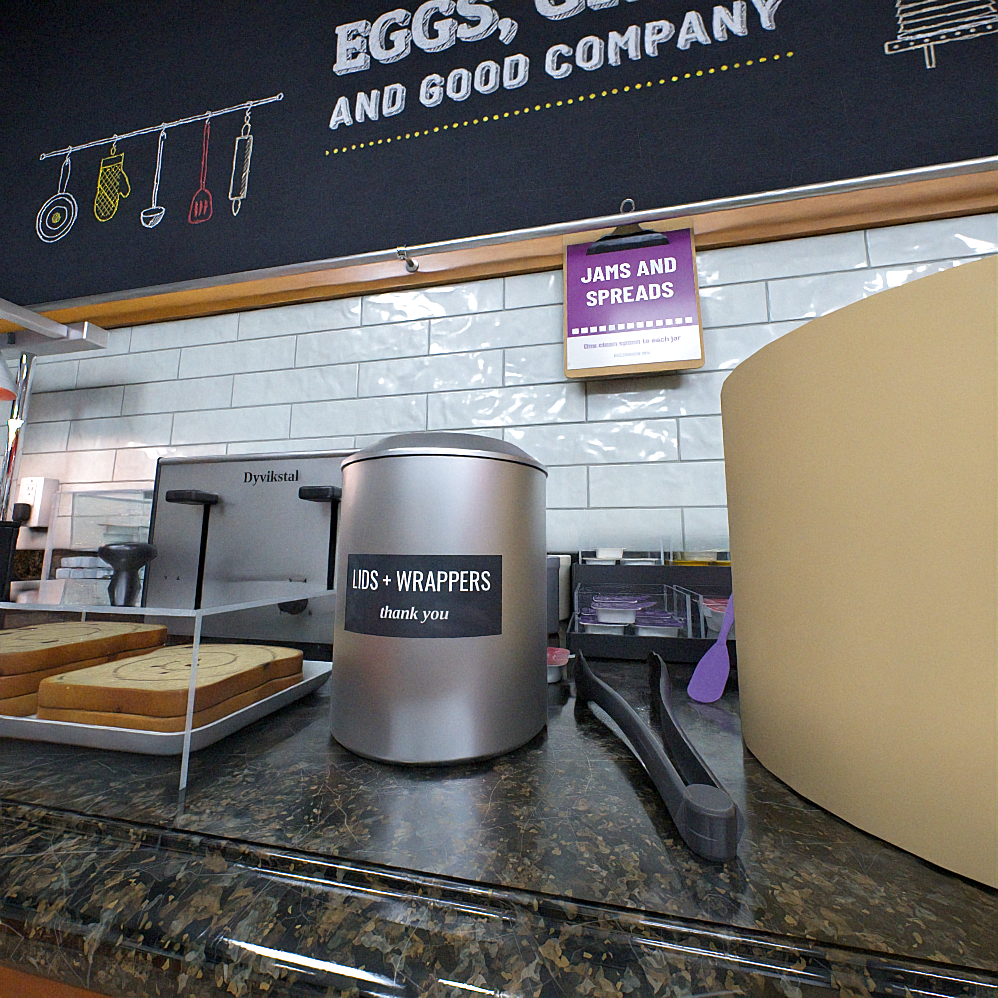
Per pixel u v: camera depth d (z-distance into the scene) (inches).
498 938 4.69
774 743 7.67
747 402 8.57
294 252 37.89
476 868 5.41
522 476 9.32
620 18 33.97
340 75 39.39
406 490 8.52
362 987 4.38
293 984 4.48
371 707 8.15
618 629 16.59
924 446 5.89
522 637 8.88
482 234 34.11
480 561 8.47
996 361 5.49
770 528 7.85
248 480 18.01
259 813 6.51
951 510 5.64
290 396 35.66
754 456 8.33
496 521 8.74
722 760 8.27
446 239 34.76
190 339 38.75
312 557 16.91
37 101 48.43
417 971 4.44
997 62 27.70
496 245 32.84
